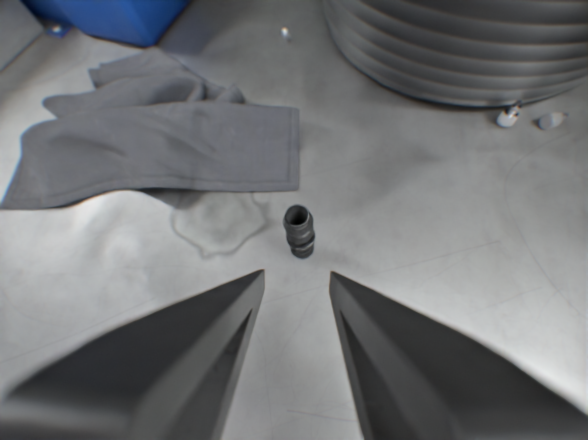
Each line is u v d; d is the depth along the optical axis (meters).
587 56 0.165
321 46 0.261
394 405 0.070
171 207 0.207
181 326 0.057
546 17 0.141
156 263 0.191
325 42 0.263
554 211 0.182
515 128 0.209
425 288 0.171
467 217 0.186
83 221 0.209
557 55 0.162
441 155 0.206
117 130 0.189
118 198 0.214
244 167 0.211
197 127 0.204
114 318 0.179
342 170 0.208
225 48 0.271
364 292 0.082
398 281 0.173
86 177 0.212
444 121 0.217
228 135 0.212
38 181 0.219
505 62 0.169
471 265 0.174
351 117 0.226
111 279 0.189
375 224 0.189
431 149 0.208
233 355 0.080
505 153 0.202
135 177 0.198
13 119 0.258
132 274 0.190
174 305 0.067
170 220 0.203
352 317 0.078
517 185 0.192
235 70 0.258
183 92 0.228
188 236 0.197
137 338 0.051
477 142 0.207
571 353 0.151
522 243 0.176
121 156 0.198
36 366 0.172
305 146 0.219
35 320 0.183
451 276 0.172
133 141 0.188
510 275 0.169
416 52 0.185
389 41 0.190
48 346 0.176
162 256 0.193
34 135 0.195
